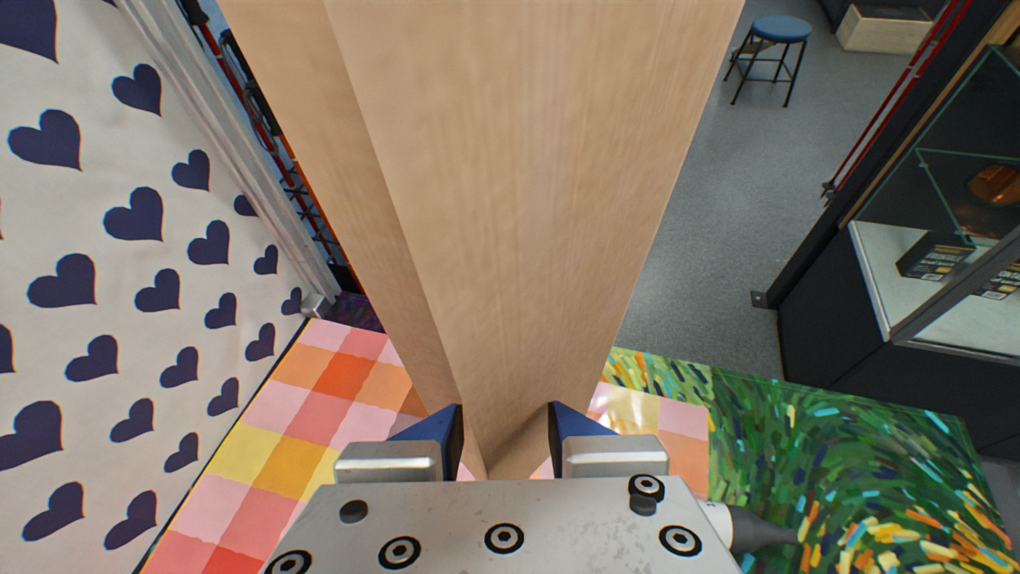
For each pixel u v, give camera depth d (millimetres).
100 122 337
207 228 447
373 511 94
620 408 524
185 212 420
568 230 85
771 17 2431
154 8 333
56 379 341
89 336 359
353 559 81
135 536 432
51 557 361
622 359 568
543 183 68
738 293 1722
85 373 361
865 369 1059
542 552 82
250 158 456
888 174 1094
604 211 94
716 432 503
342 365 577
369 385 557
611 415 519
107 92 338
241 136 436
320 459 499
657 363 562
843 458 480
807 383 1294
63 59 308
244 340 525
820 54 2993
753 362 1530
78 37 314
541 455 233
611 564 79
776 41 2331
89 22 318
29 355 321
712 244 1895
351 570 79
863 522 440
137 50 353
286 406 543
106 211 353
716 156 2296
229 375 512
